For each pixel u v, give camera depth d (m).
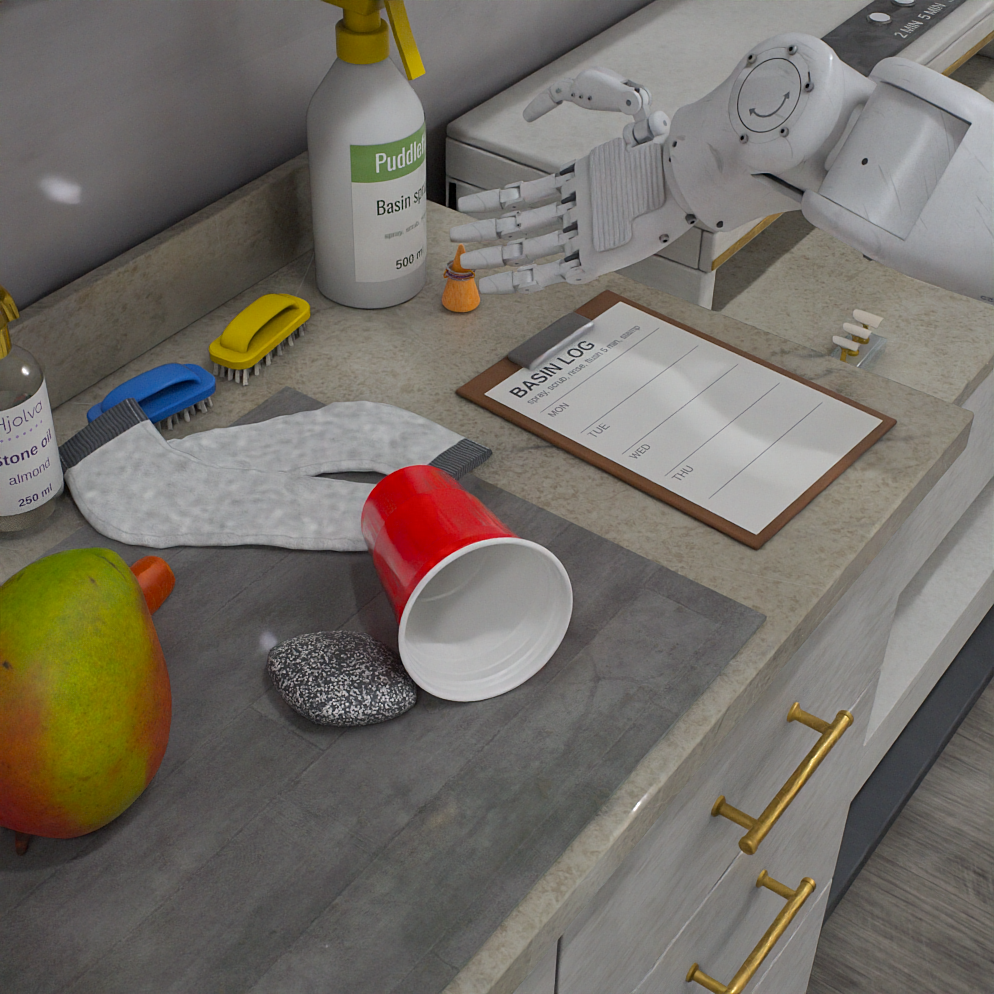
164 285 1.073
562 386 1.054
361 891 0.744
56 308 1.000
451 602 0.891
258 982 0.706
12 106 0.952
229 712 0.829
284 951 0.718
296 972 0.710
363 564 0.918
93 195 1.033
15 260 1.000
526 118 1.050
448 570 0.909
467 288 1.119
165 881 0.747
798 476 0.984
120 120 1.027
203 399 1.020
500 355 1.088
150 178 1.069
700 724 0.831
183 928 0.727
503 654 0.854
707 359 1.080
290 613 0.886
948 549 1.813
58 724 0.694
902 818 1.892
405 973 0.710
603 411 1.033
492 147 1.267
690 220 0.977
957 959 1.743
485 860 0.759
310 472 0.974
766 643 0.878
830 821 1.260
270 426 1.005
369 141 1.049
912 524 1.107
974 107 0.832
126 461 0.959
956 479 1.387
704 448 1.004
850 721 1.026
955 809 1.903
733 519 0.952
